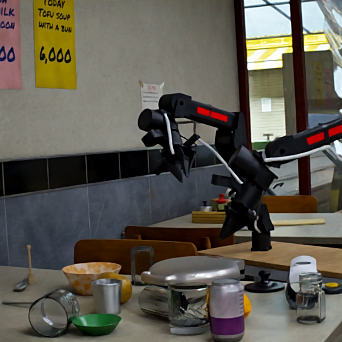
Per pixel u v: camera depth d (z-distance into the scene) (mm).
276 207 3589
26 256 2380
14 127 2354
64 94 2621
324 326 1370
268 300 1626
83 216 2702
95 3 2821
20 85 2384
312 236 2574
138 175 3093
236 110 4172
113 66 2940
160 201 3271
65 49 2627
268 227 2195
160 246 2236
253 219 1641
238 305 1298
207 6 3834
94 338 1374
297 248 2220
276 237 2636
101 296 1544
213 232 2500
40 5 2487
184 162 1879
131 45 3078
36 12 2466
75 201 2657
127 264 2289
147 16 3215
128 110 3044
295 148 1696
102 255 2325
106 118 2883
